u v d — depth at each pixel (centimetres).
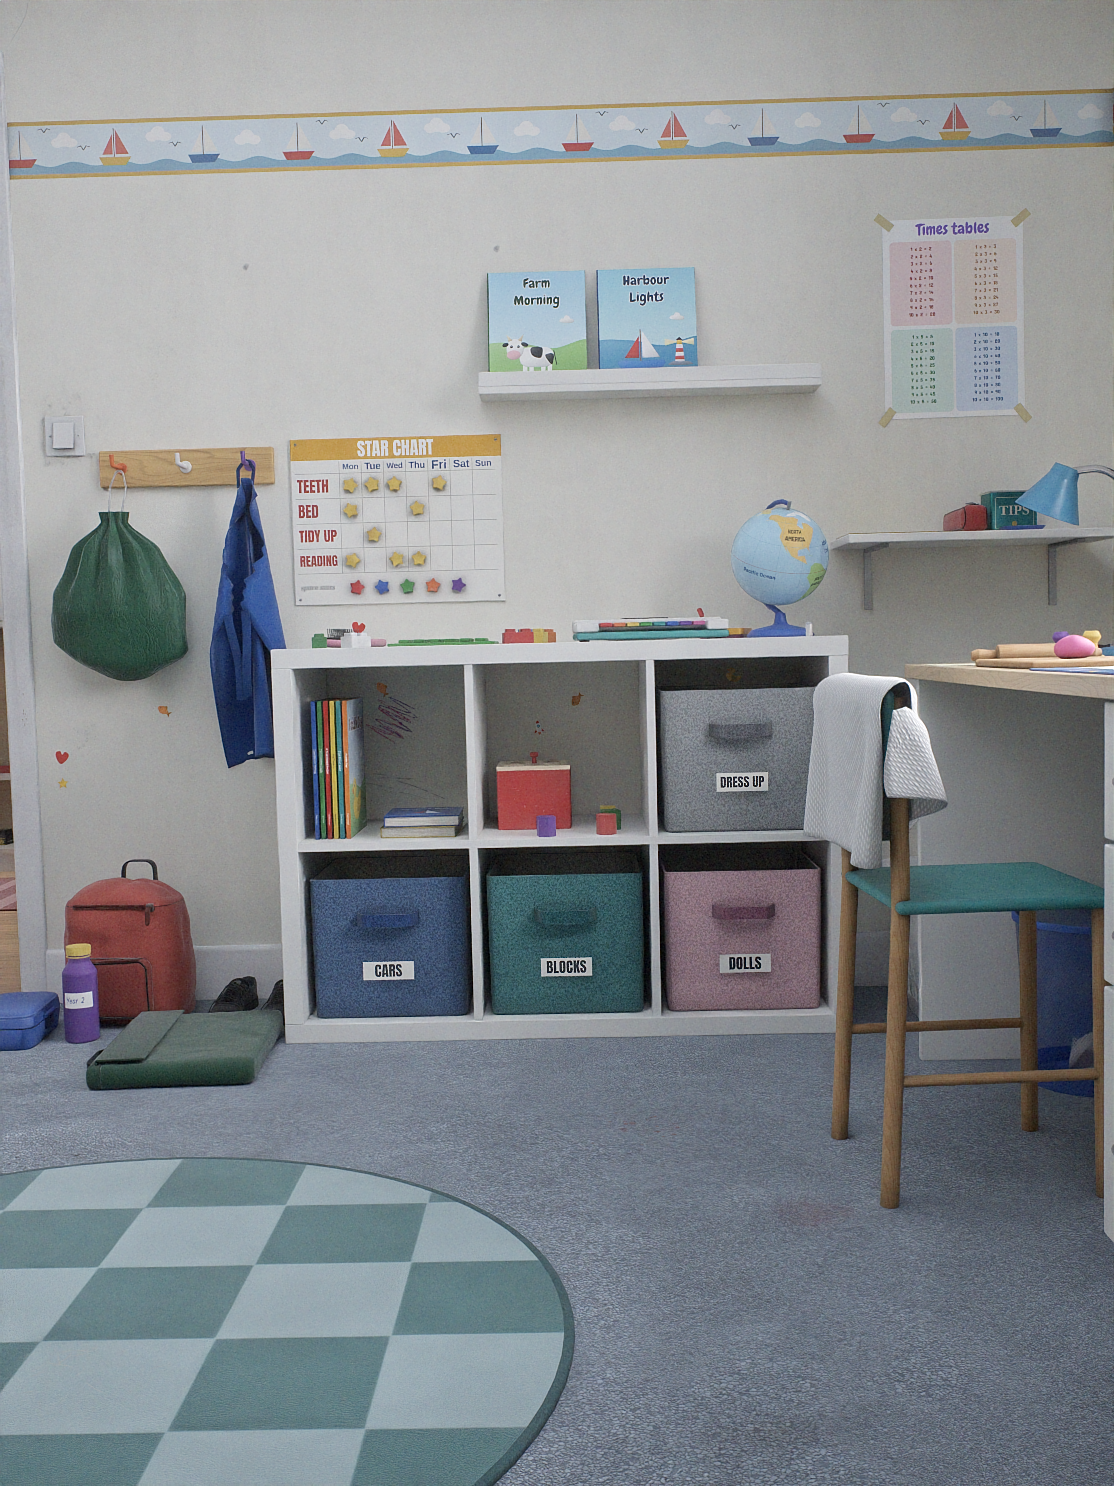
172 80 316.4
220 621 311.6
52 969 329.0
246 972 328.4
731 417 319.6
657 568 322.1
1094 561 320.6
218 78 316.2
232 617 320.0
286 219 318.1
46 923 329.7
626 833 291.7
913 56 313.7
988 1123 233.1
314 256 318.6
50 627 325.1
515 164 316.5
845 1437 142.6
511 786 300.9
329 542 322.2
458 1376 155.2
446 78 315.5
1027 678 192.5
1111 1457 138.0
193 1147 231.0
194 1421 147.4
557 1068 269.2
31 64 316.6
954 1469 136.6
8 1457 141.6
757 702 288.1
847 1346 160.9
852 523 320.8
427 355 319.7
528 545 322.2
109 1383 155.5
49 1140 236.1
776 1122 236.1
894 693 202.4
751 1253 185.9
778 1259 183.9
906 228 316.1
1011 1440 141.3
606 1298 174.1
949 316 317.2
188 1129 239.8
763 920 291.2
